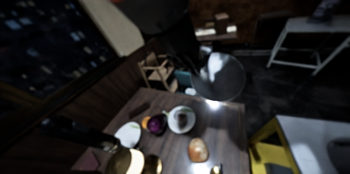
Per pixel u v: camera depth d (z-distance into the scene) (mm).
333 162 303
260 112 1144
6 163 528
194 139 421
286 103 1142
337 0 850
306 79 1311
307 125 402
